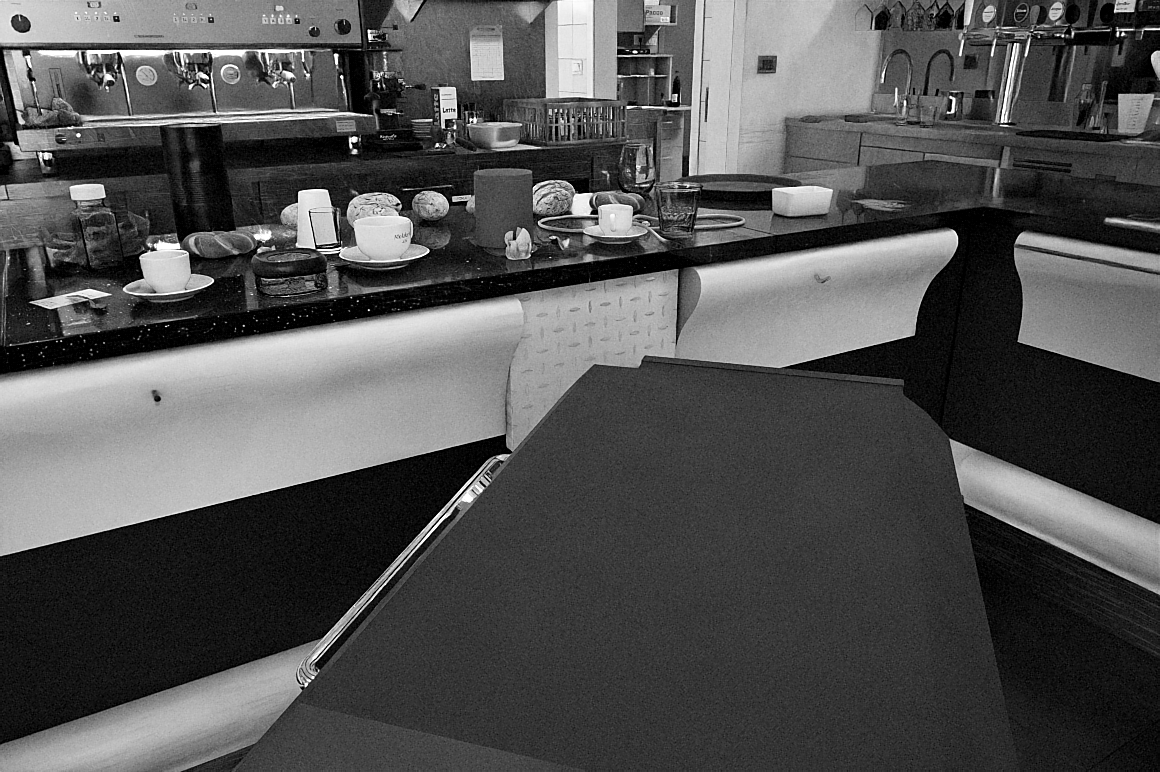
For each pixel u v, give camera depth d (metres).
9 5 2.310
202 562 1.283
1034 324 1.894
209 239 1.419
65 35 2.392
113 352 1.075
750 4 4.209
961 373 2.088
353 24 2.772
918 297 1.936
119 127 2.470
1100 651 1.933
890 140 4.029
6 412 1.016
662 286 1.541
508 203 1.462
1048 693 1.808
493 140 3.083
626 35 7.781
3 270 1.361
